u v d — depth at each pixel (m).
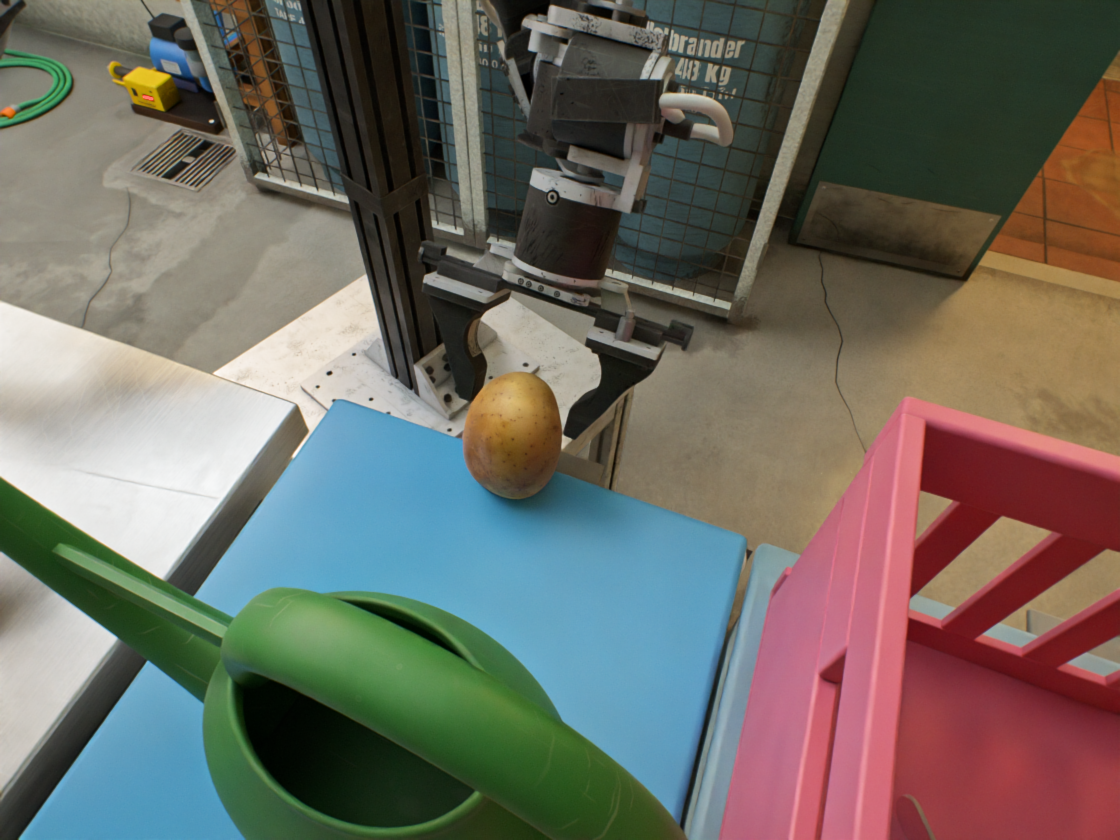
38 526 0.302
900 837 0.365
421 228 0.797
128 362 0.595
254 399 0.575
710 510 1.433
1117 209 2.031
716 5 1.266
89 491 0.523
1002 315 1.774
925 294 1.812
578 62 0.369
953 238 1.750
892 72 1.506
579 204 0.391
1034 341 1.724
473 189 1.679
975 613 0.378
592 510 0.481
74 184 2.000
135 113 2.211
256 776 0.253
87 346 0.604
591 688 0.413
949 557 0.351
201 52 1.669
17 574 0.484
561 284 0.418
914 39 1.447
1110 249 1.928
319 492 0.485
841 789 0.217
